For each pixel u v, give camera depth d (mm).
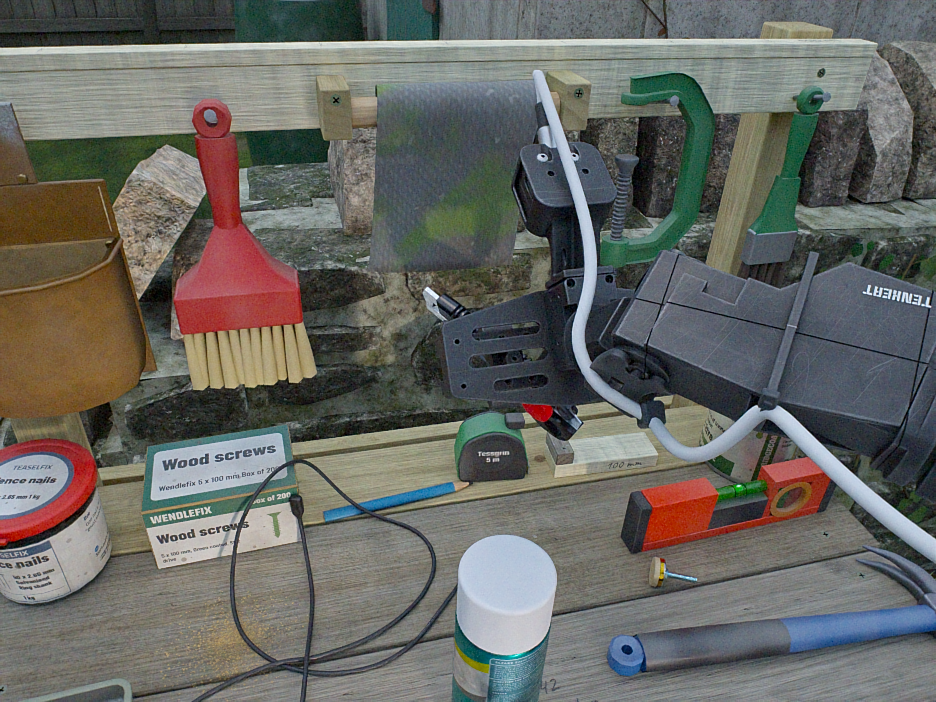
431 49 551
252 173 1144
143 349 635
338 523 700
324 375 949
